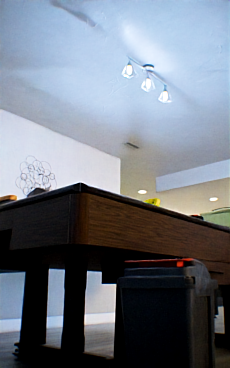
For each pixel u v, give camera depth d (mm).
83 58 3034
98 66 3142
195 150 5014
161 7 2483
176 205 8265
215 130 4385
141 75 3270
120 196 1414
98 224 1303
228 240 2151
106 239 1320
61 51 2946
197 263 1228
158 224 1605
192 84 3409
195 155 5200
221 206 8341
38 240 1362
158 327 1089
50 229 1327
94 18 2587
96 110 3912
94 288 4411
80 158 4689
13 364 1938
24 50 2936
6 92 3563
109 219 1356
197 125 4255
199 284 1124
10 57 3026
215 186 6742
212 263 1901
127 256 1719
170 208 8570
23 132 4054
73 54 2983
